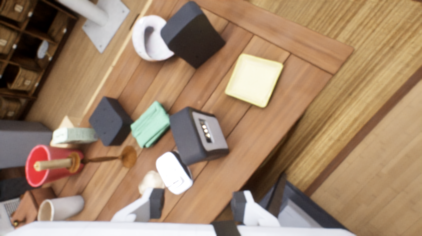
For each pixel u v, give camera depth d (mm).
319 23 1003
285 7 1091
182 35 321
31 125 1925
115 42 1716
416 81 815
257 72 361
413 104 810
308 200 812
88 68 1845
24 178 1758
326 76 316
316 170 927
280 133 336
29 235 92
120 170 491
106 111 483
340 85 928
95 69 1795
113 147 513
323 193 903
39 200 555
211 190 378
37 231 94
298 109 328
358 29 925
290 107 334
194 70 430
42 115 2102
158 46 484
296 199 818
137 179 463
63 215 489
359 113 882
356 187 854
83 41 1940
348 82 915
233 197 152
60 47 2074
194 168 400
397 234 784
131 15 1666
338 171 889
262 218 127
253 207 136
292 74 339
